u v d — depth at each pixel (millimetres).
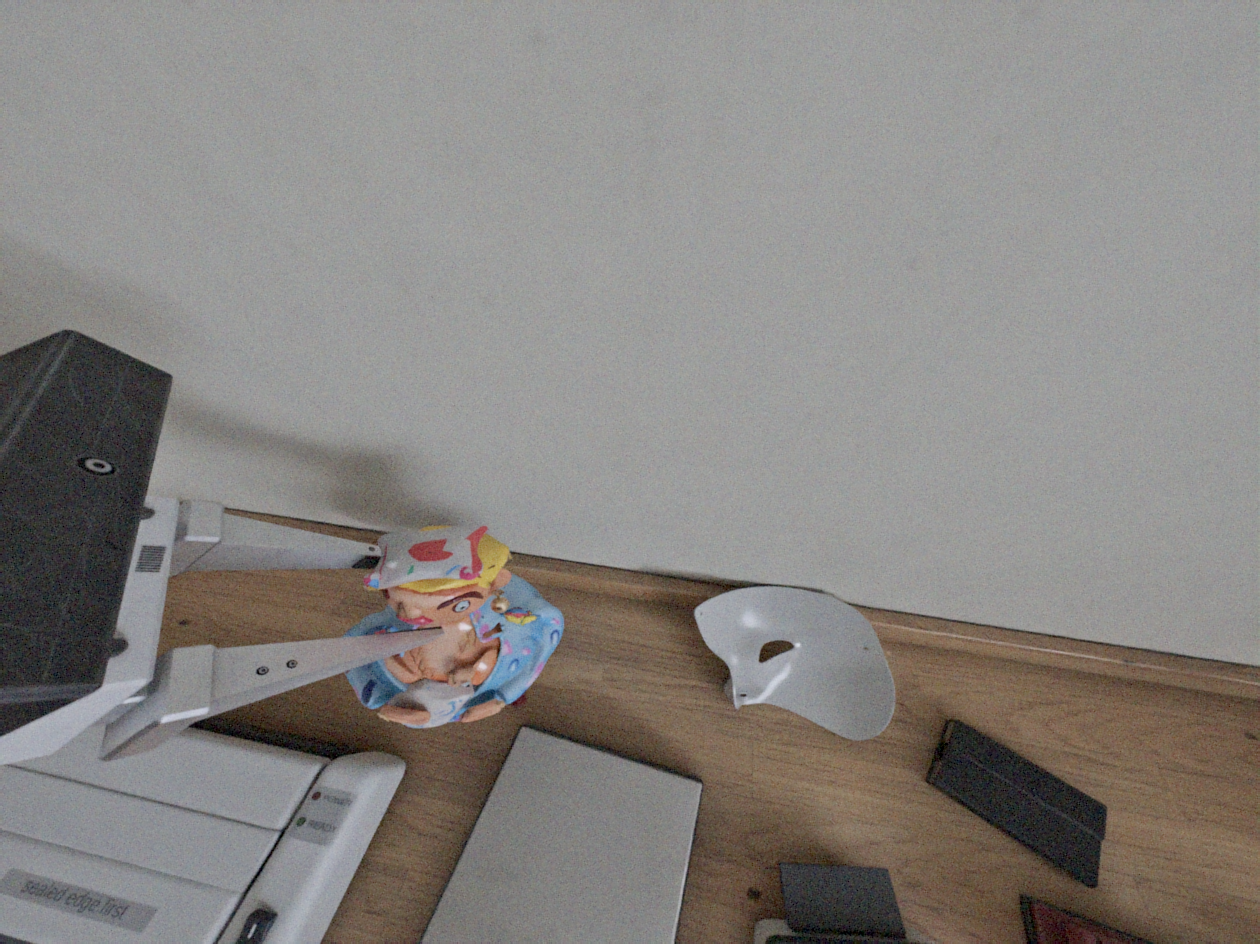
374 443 270
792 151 102
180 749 293
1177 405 147
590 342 166
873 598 369
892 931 261
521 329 166
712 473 235
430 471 293
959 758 337
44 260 176
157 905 240
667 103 98
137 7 99
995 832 314
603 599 442
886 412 172
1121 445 167
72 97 119
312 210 136
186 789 277
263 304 178
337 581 450
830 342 148
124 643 110
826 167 104
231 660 135
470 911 260
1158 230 104
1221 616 286
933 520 239
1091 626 341
